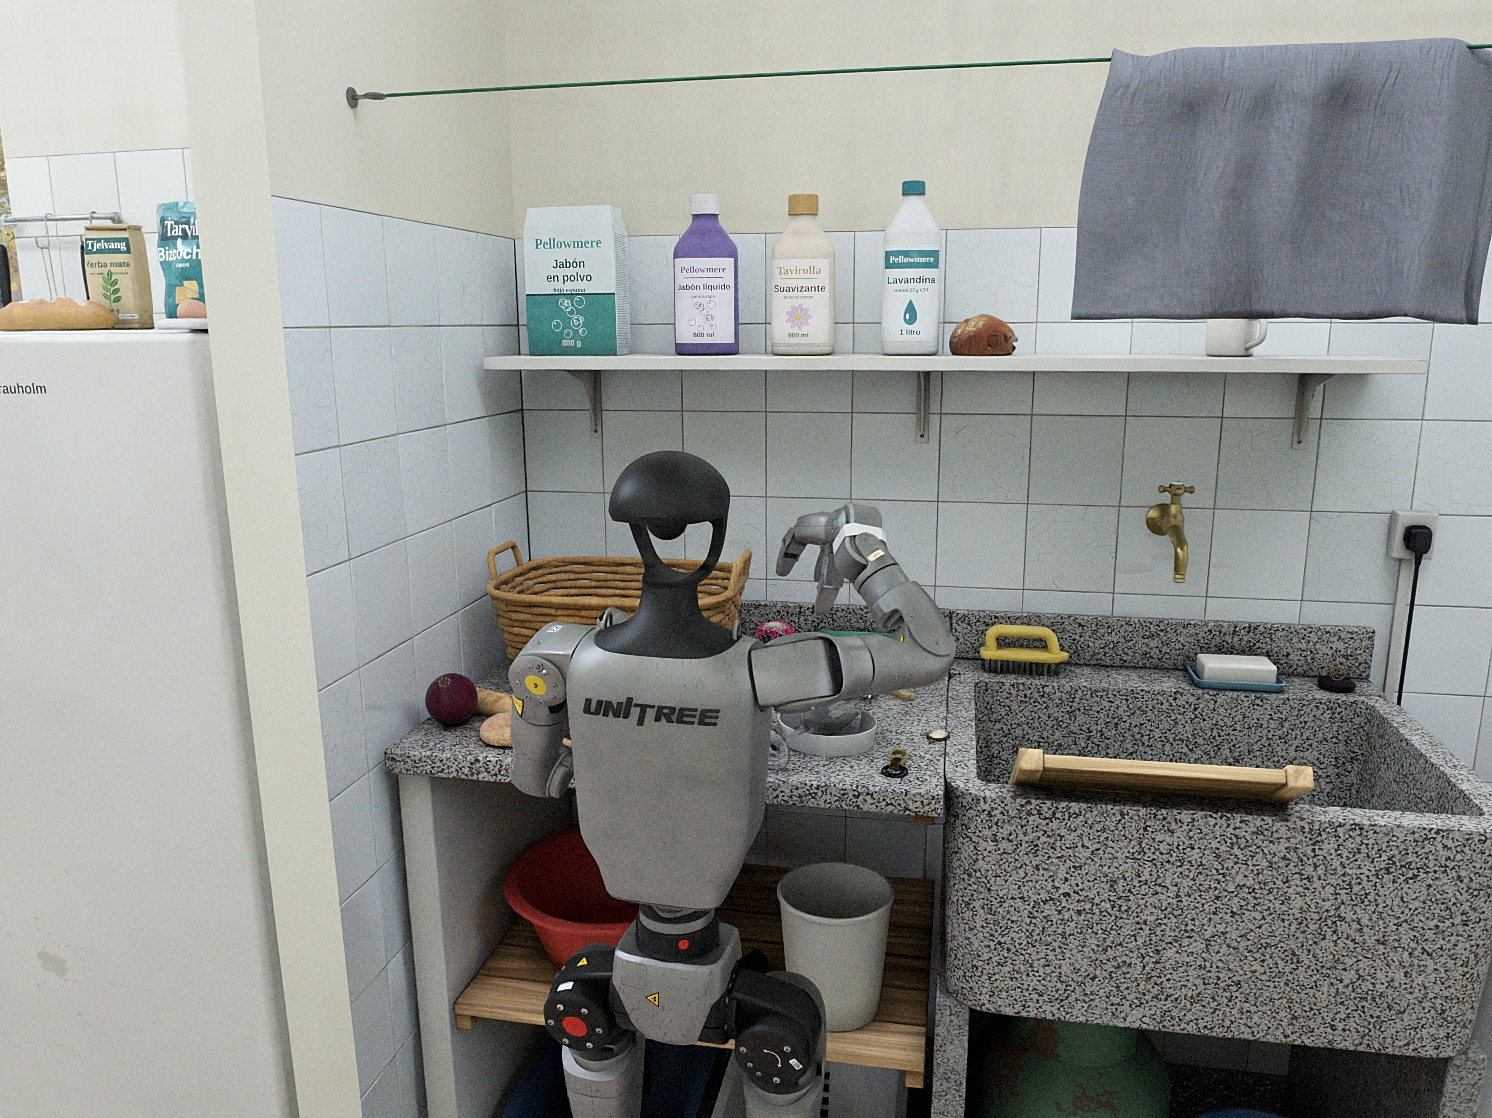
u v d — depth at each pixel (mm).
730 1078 1818
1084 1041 1570
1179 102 1176
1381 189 1156
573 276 1748
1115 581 1819
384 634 1508
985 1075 1659
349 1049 1466
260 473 1300
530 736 1227
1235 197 1184
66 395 1399
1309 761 1679
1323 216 1183
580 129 1828
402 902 1584
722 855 1122
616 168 1831
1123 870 1316
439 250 1624
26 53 1994
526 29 1809
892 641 1181
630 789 1126
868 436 1847
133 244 1752
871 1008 1549
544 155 1849
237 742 1468
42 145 2029
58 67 1988
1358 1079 1601
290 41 1243
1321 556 1746
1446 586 1719
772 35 1736
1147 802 1304
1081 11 1642
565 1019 1248
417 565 1594
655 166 1817
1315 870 1270
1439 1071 1341
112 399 1387
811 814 2021
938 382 1805
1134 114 1178
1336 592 1754
